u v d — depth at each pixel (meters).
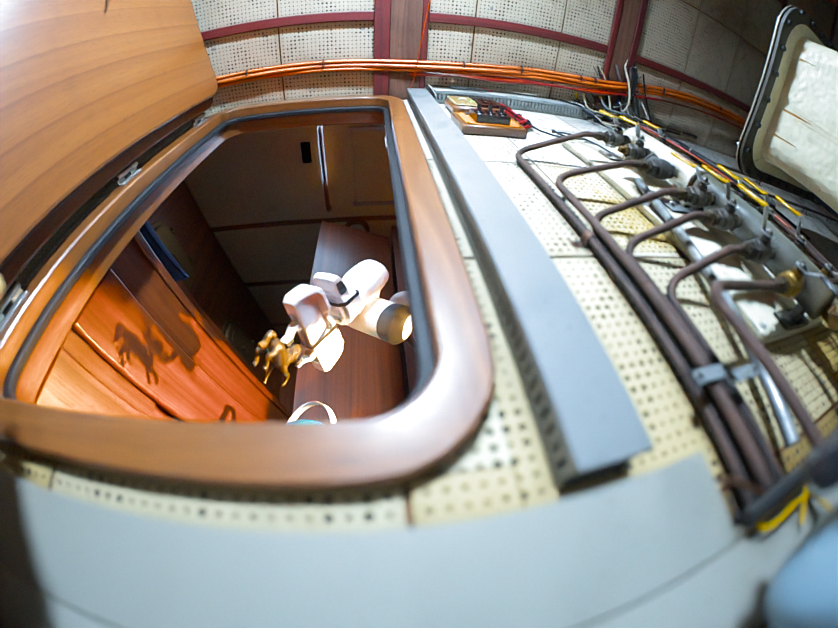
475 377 0.245
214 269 2.064
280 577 0.115
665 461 0.209
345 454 0.197
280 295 2.608
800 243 0.325
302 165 1.886
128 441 0.177
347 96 0.947
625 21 0.807
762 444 0.193
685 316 0.304
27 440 0.148
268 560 0.120
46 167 0.272
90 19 0.279
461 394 0.234
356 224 2.219
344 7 0.756
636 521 0.138
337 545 0.131
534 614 0.108
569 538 0.135
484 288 0.340
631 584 0.113
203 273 1.926
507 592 0.117
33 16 0.155
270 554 0.123
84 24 0.270
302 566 0.121
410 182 0.473
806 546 0.059
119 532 0.109
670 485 0.151
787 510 0.114
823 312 0.255
